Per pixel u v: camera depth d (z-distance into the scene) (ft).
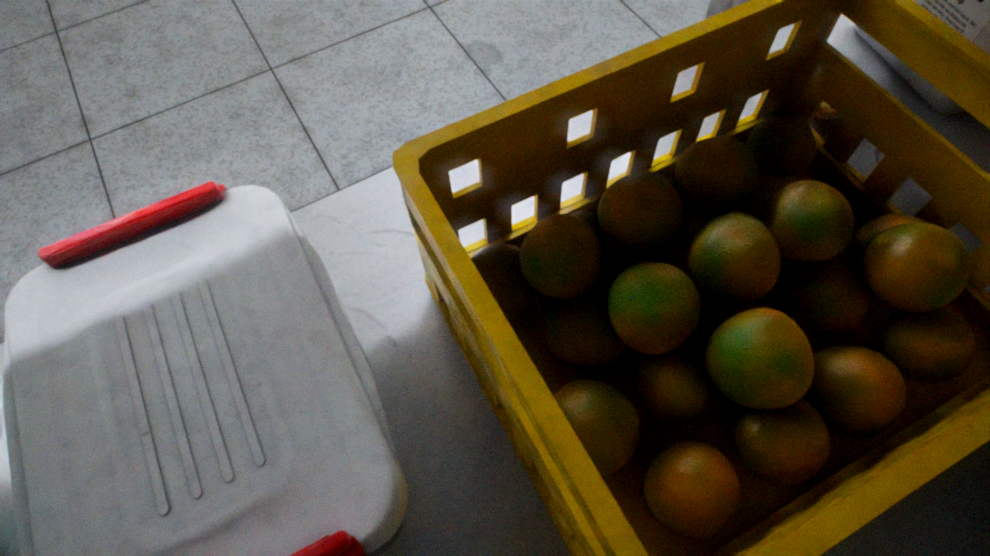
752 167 1.676
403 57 3.326
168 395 1.296
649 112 1.771
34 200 2.903
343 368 1.312
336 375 1.304
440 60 3.306
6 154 3.055
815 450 1.431
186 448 1.238
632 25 3.403
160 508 1.181
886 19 1.672
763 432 1.461
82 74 3.333
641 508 1.583
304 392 1.296
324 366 1.315
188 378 1.320
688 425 1.626
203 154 3.017
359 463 1.210
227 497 1.193
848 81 1.866
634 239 1.600
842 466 1.621
